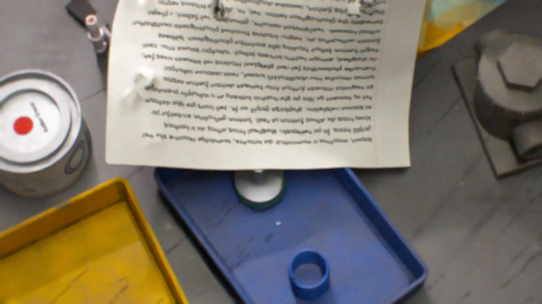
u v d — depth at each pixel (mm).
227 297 927
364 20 896
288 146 926
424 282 927
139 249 938
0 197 960
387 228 919
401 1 894
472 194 950
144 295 925
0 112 935
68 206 922
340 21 894
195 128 908
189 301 927
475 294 922
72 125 929
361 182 956
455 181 954
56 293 928
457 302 921
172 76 904
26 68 997
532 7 1003
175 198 950
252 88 924
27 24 1011
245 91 923
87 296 926
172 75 904
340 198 947
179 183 955
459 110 974
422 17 908
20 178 926
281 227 941
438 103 976
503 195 949
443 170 957
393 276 925
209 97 915
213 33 909
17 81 938
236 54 916
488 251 934
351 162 931
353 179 925
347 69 921
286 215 944
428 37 993
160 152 897
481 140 959
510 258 931
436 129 969
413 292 911
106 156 896
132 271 932
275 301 921
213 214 946
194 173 958
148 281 929
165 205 954
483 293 923
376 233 936
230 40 912
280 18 899
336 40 904
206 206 948
